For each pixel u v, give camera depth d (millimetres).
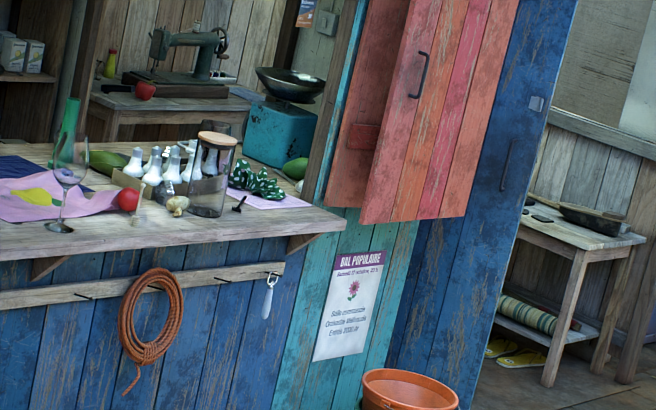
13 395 3552
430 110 4122
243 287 4067
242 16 6736
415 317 4879
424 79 3986
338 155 4133
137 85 5829
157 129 6571
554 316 5938
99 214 3624
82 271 3587
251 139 4558
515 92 4628
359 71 4076
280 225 3902
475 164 4382
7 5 5737
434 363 4873
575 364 6252
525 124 4629
